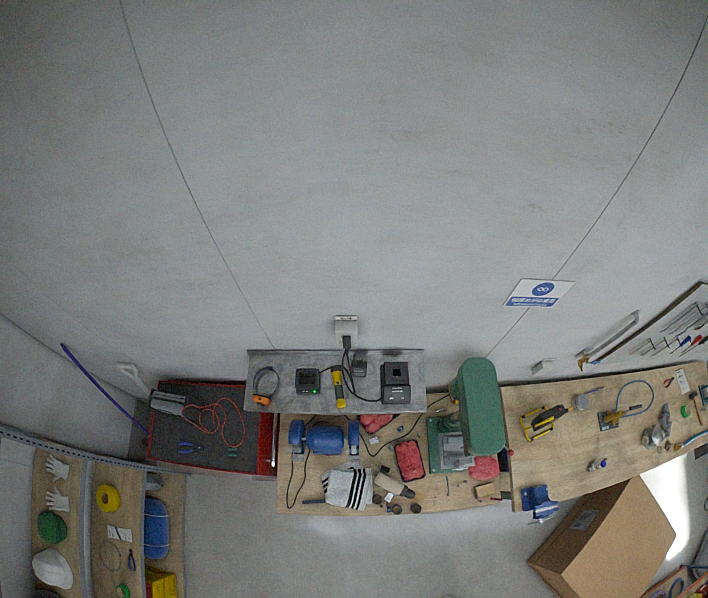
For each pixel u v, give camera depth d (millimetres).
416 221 646
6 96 189
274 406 1172
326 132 454
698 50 168
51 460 1002
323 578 1849
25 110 241
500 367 1515
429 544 1999
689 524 1742
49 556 694
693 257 665
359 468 1532
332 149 485
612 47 250
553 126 412
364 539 2019
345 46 321
